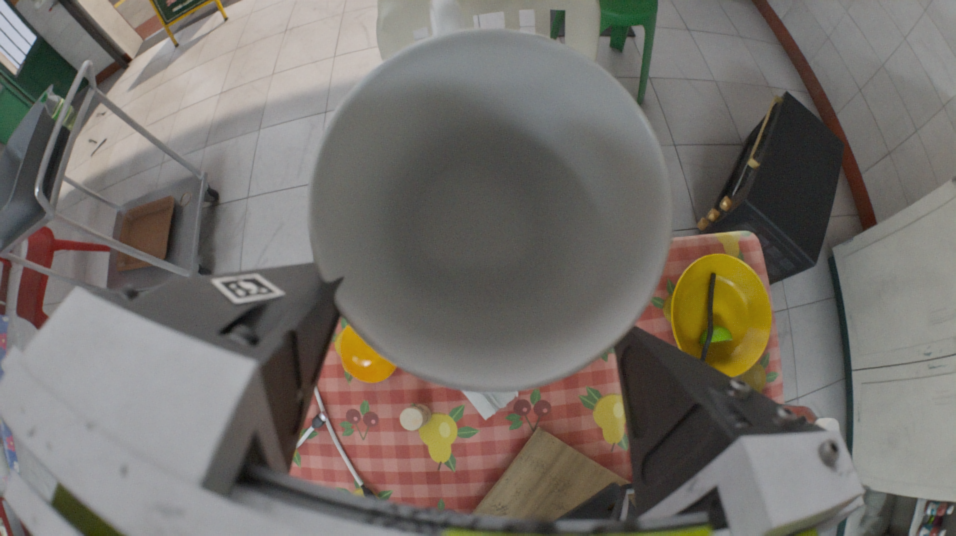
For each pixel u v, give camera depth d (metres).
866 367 0.839
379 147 0.111
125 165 1.527
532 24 1.484
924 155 0.687
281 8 1.691
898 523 0.605
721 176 1.248
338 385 0.426
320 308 0.078
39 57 1.097
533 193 0.166
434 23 0.115
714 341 0.382
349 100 0.088
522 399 0.409
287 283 0.080
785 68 1.374
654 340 0.108
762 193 0.863
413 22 0.574
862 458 0.769
